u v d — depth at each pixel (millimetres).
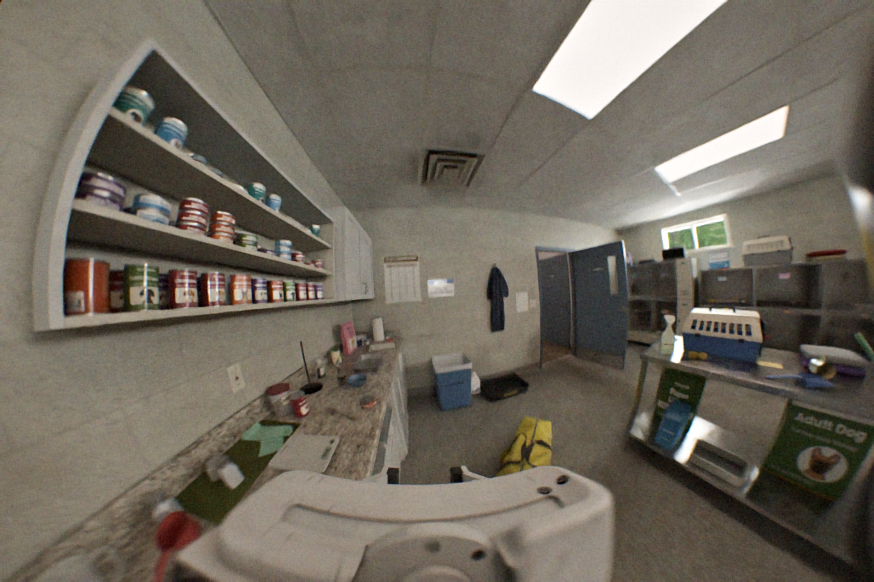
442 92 672
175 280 179
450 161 1581
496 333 2405
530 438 982
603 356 2196
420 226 2185
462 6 230
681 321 1634
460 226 2289
